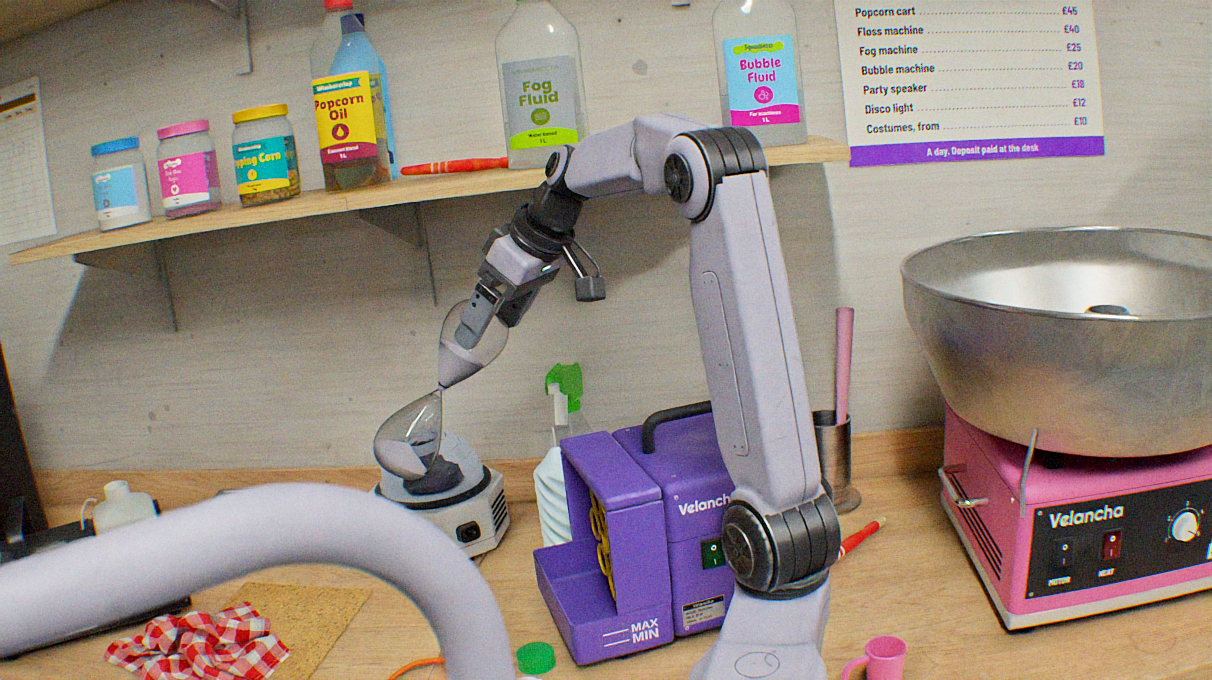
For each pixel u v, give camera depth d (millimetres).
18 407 1516
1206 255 1023
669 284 1333
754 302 668
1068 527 838
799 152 1005
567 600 1081
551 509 1201
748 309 666
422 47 1281
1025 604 865
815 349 1336
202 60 1314
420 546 359
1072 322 747
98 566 275
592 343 1366
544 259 966
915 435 1330
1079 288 1166
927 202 1265
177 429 1480
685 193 683
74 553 274
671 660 957
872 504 1265
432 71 1288
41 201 1400
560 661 978
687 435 1060
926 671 861
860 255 1295
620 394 1382
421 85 1295
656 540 937
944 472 1047
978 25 1190
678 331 1349
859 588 1049
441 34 1273
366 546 342
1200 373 707
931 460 1338
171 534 295
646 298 1342
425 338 1390
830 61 1231
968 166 1246
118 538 286
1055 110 1206
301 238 1370
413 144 1318
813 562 687
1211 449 833
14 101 1358
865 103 1237
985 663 852
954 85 1216
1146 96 1184
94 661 988
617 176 794
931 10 1193
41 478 1524
